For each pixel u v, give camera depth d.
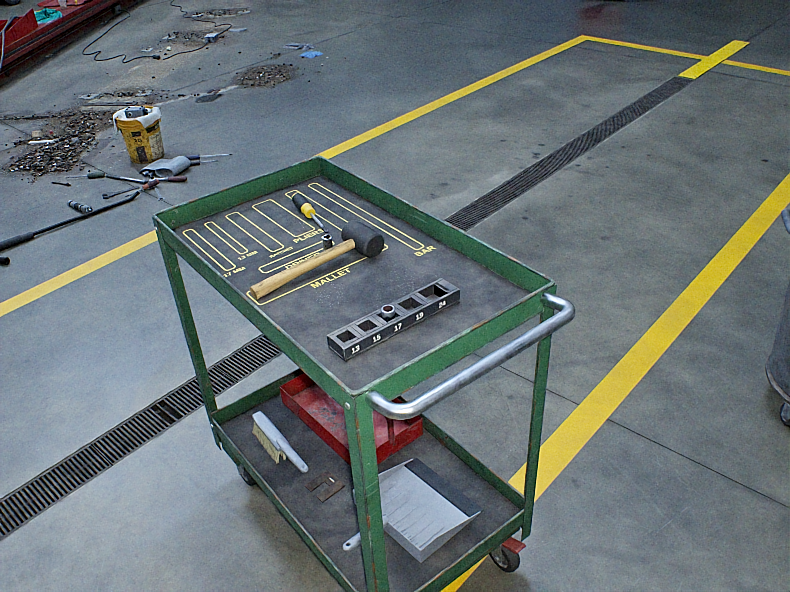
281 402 2.069
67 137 4.470
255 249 1.544
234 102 4.887
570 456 2.099
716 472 2.018
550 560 1.812
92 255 3.239
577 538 1.862
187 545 1.907
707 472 2.017
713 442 2.110
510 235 3.186
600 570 1.779
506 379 2.396
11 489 2.096
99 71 5.753
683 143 3.935
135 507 2.022
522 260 3.008
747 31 5.793
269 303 1.371
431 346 1.236
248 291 1.408
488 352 2.519
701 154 3.805
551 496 1.982
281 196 1.751
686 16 6.261
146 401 2.396
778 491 1.944
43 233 3.446
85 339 2.706
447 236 1.503
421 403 1.049
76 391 2.456
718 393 2.282
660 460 2.066
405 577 1.574
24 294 2.994
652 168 3.687
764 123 4.130
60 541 1.933
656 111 4.356
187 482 2.092
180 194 3.719
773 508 1.898
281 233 1.596
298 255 1.513
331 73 5.311
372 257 1.482
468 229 3.251
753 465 2.027
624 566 1.784
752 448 2.080
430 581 1.504
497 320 1.228
